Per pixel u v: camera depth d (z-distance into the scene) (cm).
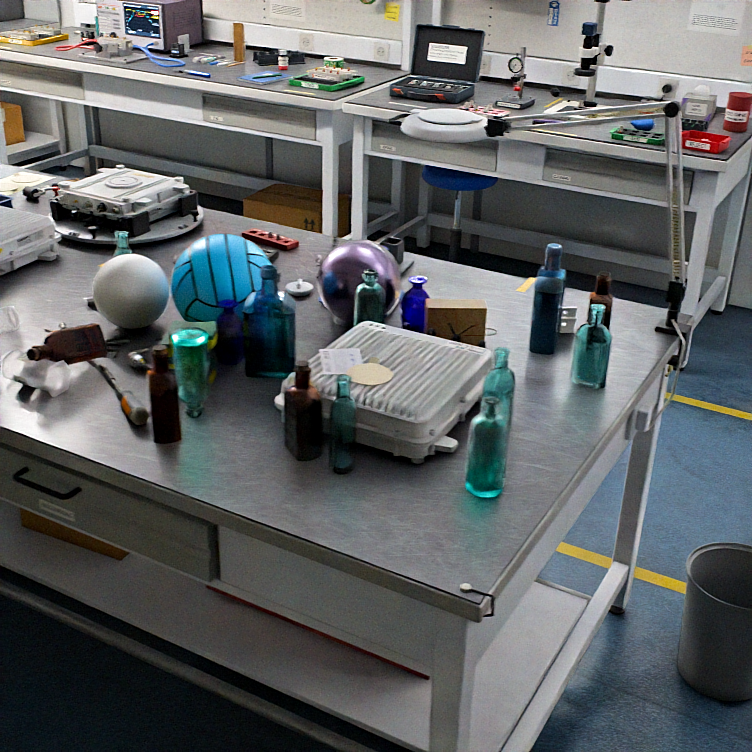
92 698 243.3
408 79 450.9
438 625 155.6
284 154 548.4
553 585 258.5
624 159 381.5
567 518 193.4
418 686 223.2
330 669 227.1
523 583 177.0
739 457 347.2
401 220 516.6
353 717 214.8
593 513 315.9
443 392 183.6
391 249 257.5
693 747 234.5
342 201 510.1
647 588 284.5
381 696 220.3
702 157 363.5
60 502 189.3
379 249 222.8
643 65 434.5
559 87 460.7
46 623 266.0
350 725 237.8
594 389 205.0
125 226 265.6
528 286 252.0
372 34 490.7
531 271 494.2
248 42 522.2
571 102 426.3
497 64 462.0
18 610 270.2
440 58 446.8
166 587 250.5
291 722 217.0
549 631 239.8
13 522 272.6
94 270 254.4
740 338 432.1
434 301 211.5
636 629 269.5
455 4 464.7
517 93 429.5
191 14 515.8
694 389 390.2
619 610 274.4
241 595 176.6
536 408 197.5
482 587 149.5
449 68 446.0
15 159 587.9
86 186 276.6
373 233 536.7
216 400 197.2
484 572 152.6
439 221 504.1
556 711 243.2
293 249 270.8
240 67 483.8
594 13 436.1
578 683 251.5
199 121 472.0
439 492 171.1
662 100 440.8
